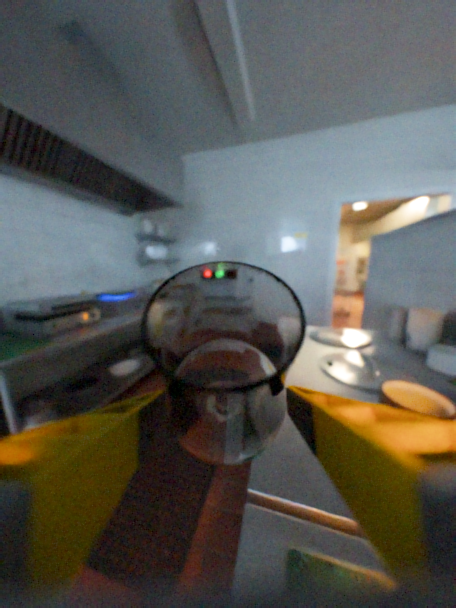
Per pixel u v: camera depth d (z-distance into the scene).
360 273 8.190
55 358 1.825
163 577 0.790
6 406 0.969
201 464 1.248
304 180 2.682
